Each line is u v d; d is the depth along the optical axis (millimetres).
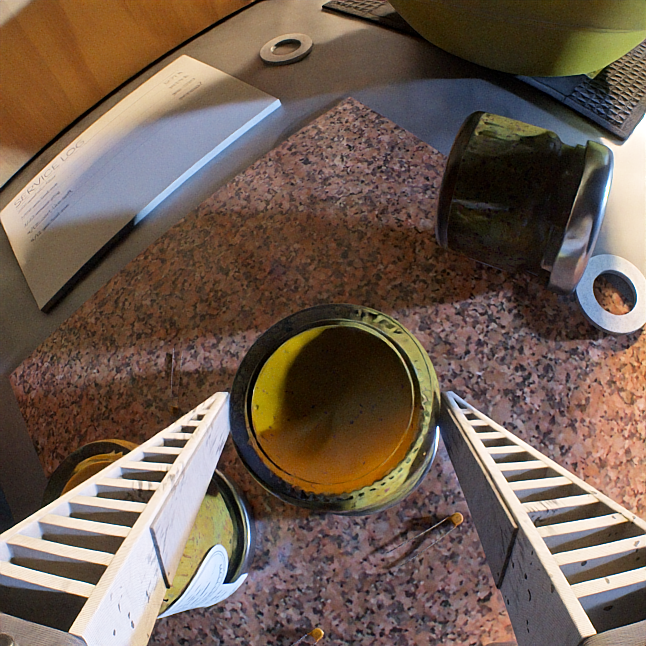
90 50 315
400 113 275
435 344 209
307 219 253
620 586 56
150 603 76
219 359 229
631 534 71
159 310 249
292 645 166
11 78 284
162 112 321
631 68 255
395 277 227
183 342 238
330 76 305
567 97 252
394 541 178
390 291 224
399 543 177
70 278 270
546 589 62
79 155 325
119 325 251
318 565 180
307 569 180
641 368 181
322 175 264
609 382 183
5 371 261
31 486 224
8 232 310
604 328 189
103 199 293
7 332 274
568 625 52
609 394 181
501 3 164
